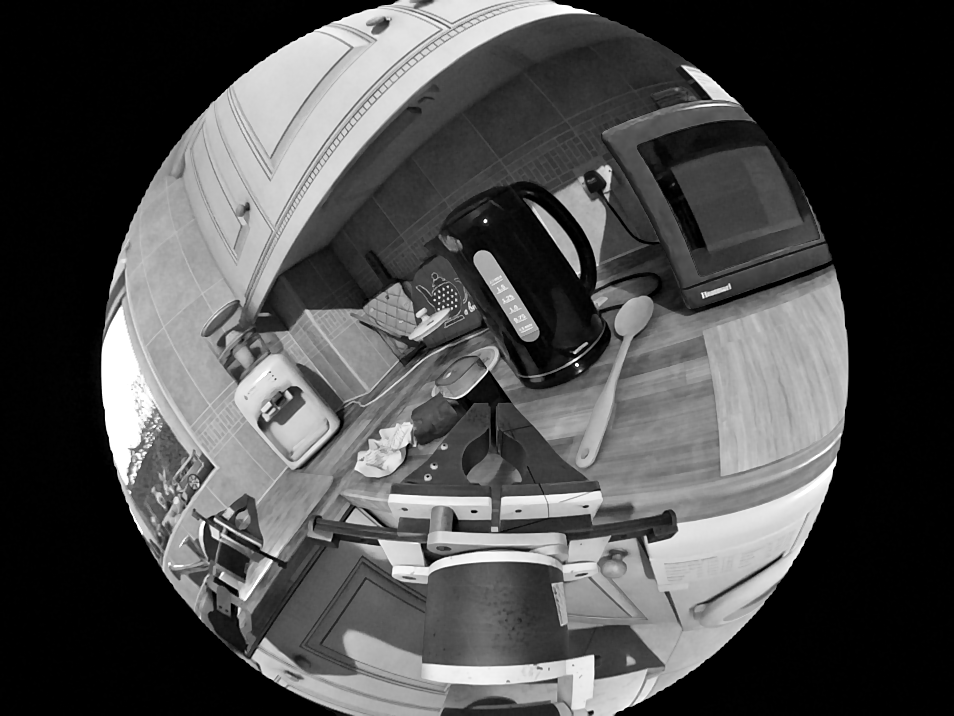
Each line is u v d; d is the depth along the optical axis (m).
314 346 1.134
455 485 0.134
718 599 0.281
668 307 0.436
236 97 0.373
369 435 0.770
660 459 0.255
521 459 0.170
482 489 0.132
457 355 0.865
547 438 0.383
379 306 1.127
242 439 0.930
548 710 0.055
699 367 0.305
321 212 0.746
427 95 0.399
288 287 0.988
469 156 0.742
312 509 0.603
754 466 0.175
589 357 0.438
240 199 0.606
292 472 0.918
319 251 1.105
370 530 0.134
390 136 0.468
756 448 0.184
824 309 0.175
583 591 0.505
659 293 0.485
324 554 0.560
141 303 0.645
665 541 0.247
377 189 0.900
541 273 0.404
